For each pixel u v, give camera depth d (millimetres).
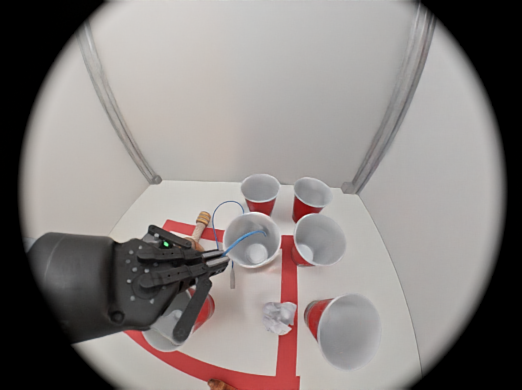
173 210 345
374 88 166
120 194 304
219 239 278
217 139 326
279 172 399
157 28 91
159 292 53
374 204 296
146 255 65
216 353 99
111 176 261
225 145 340
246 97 238
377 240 243
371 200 311
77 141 122
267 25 118
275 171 397
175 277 69
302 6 81
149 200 379
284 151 340
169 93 218
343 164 342
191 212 341
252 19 109
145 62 143
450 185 77
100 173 217
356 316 95
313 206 209
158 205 360
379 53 107
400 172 200
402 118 165
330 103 223
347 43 117
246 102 247
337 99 212
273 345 115
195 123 289
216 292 186
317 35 120
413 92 114
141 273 55
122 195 313
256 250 255
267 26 120
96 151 192
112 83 151
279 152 344
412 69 83
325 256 186
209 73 194
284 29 122
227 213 341
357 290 167
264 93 229
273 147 334
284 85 211
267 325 133
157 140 327
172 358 75
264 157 362
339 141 290
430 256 98
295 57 163
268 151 345
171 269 73
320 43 131
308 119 262
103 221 227
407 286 125
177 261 88
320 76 183
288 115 262
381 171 268
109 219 252
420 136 131
